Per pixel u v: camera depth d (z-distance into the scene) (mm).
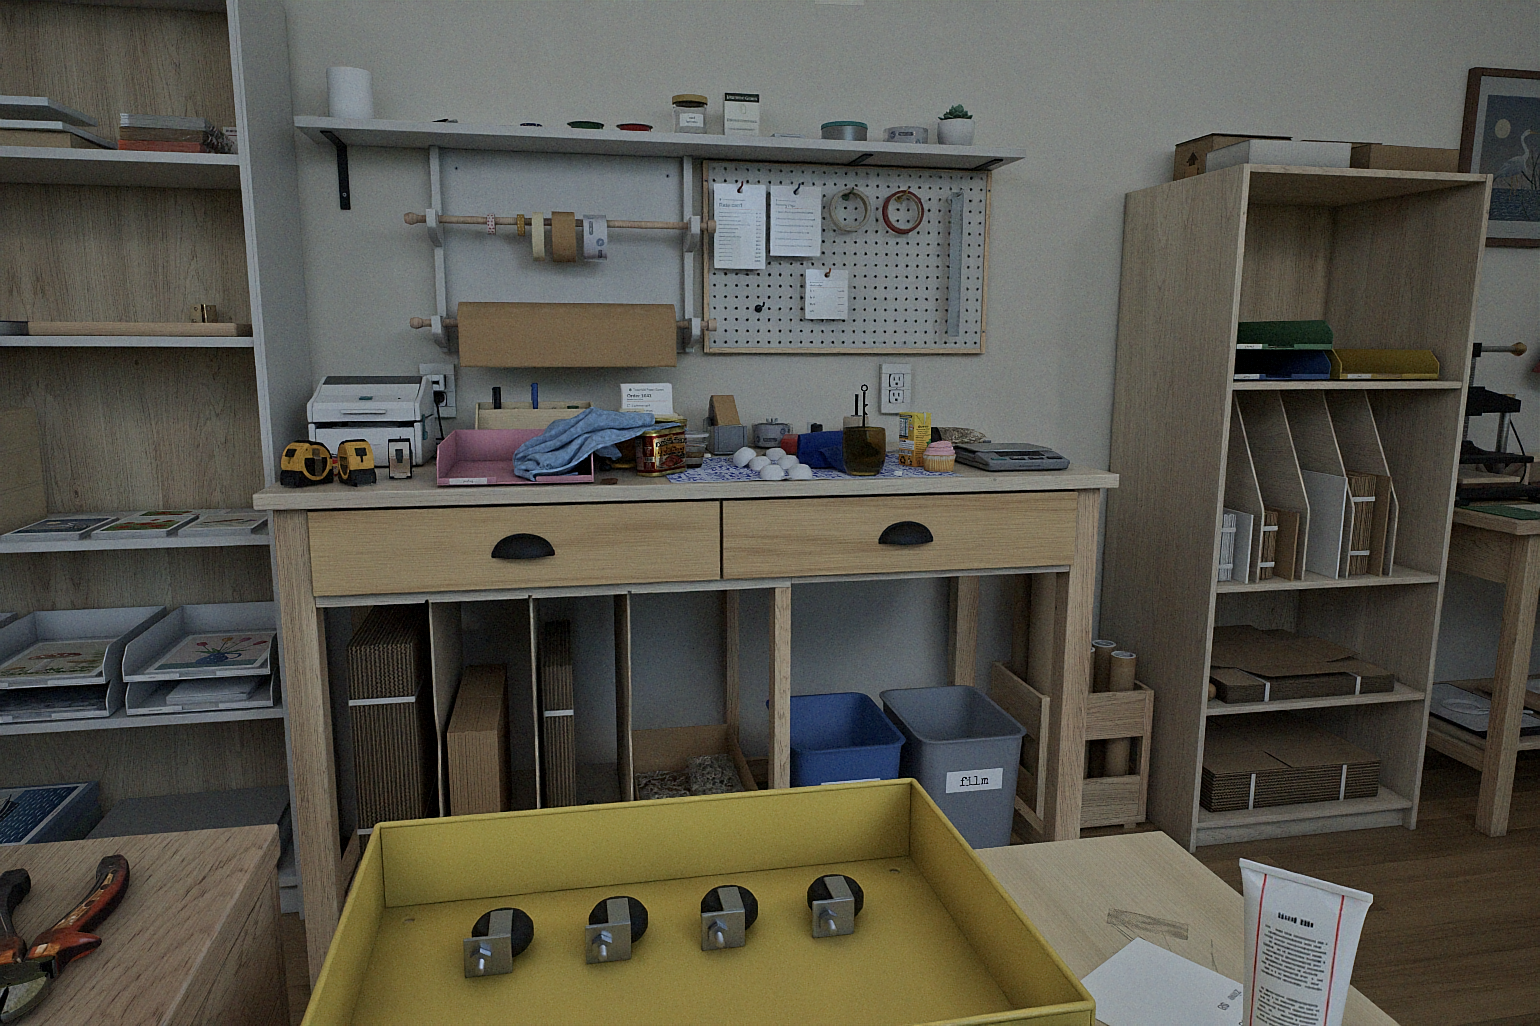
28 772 2240
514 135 2058
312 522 1671
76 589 2198
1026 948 645
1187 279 2296
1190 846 2351
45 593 2187
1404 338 2444
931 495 1880
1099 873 843
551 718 1928
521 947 711
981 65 2415
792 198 2311
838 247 2396
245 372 2193
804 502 1832
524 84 2223
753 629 2536
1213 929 763
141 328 1863
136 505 2194
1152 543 2463
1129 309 2531
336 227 2196
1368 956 1962
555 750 1943
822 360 2457
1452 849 2377
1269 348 2234
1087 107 2484
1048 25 2431
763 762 2544
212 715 1971
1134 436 2526
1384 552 2372
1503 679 2388
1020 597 2531
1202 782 2426
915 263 2440
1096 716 2403
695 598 2493
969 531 1906
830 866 846
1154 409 2438
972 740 2071
